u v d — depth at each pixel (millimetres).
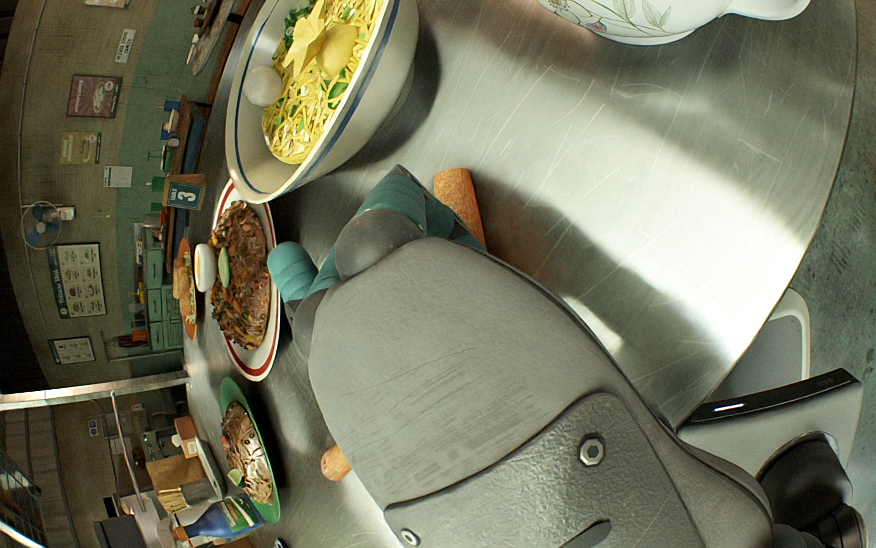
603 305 120
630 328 112
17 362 1747
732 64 70
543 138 132
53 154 1461
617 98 107
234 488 601
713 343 89
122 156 2028
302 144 163
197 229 541
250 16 395
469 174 148
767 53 56
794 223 63
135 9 1329
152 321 2701
